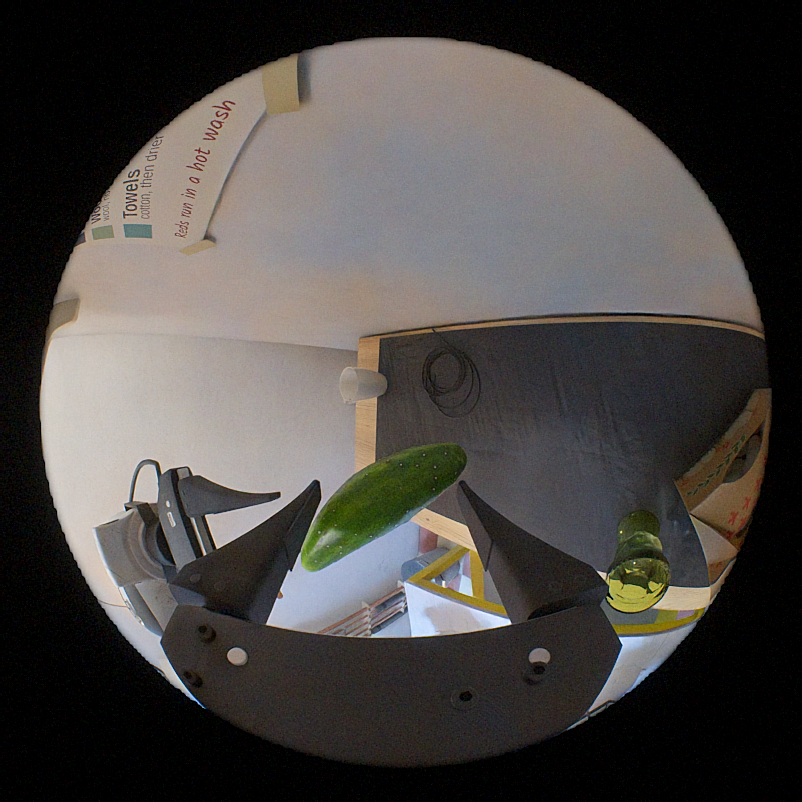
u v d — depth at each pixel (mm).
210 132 60
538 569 79
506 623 536
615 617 536
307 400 1004
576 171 94
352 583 1230
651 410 278
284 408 937
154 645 429
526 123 72
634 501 290
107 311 283
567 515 364
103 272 154
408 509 140
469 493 145
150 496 589
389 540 1407
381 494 138
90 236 73
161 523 174
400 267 268
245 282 295
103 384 468
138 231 117
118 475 507
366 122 82
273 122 72
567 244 176
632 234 132
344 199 149
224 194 121
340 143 96
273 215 159
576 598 64
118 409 513
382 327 611
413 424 601
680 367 244
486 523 114
